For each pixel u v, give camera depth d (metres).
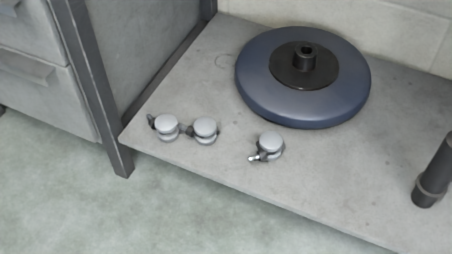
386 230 0.851
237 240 1.016
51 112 0.983
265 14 1.267
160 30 1.106
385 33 1.142
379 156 0.964
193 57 1.166
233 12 1.313
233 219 1.050
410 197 0.898
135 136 0.997
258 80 1.026
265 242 1.013
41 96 0.946
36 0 0.701
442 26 1.057
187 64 1.149
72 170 1.137
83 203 1.075
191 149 0.974
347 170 0.940
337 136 0.999
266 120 1.028
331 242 1.013
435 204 0.887
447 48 1.094
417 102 1.067
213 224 1.042
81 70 0.832
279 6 1.226
